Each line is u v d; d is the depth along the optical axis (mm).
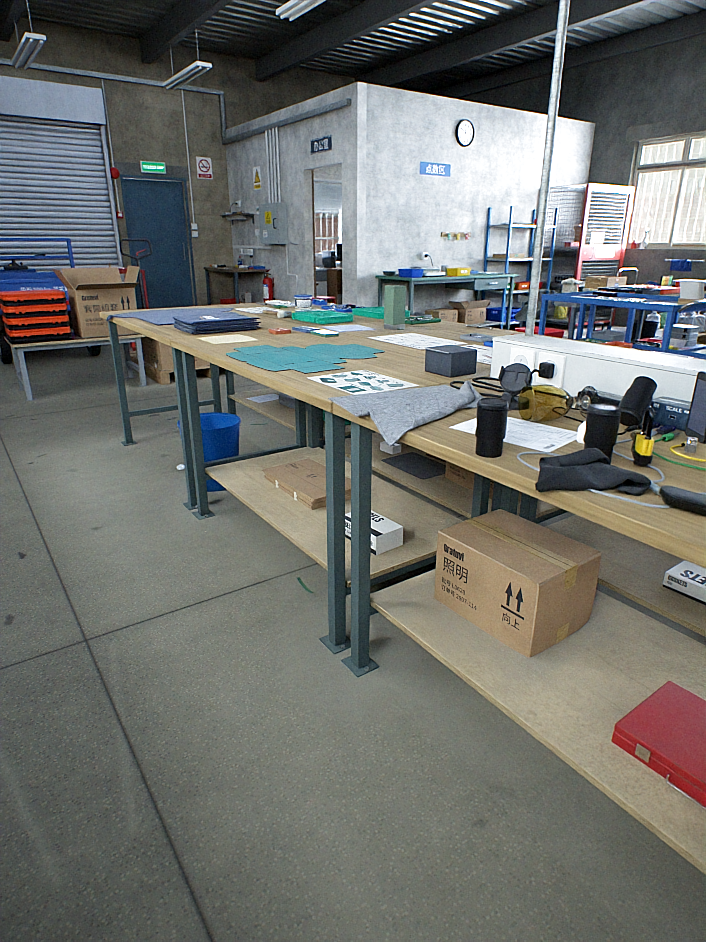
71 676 1724
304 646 1853
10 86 7415
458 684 1695
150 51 7949
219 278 9829
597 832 1270
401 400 1485
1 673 1735
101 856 1219
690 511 887
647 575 1836
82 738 1508
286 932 1085
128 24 7648
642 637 1548
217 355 2128
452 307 8129
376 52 8759
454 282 7626
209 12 6469
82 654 1816
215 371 3882
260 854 1223
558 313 8790
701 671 1425
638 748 1167
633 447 1092
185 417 2669
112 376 5565
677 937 1079
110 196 8498
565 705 1320
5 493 2975
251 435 3874
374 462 2774
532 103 9403
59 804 1331
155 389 5078
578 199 8905
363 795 1354
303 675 1729
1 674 1731
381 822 1291
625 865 1203
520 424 1326
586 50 8420
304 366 1927
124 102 8326
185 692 1663
